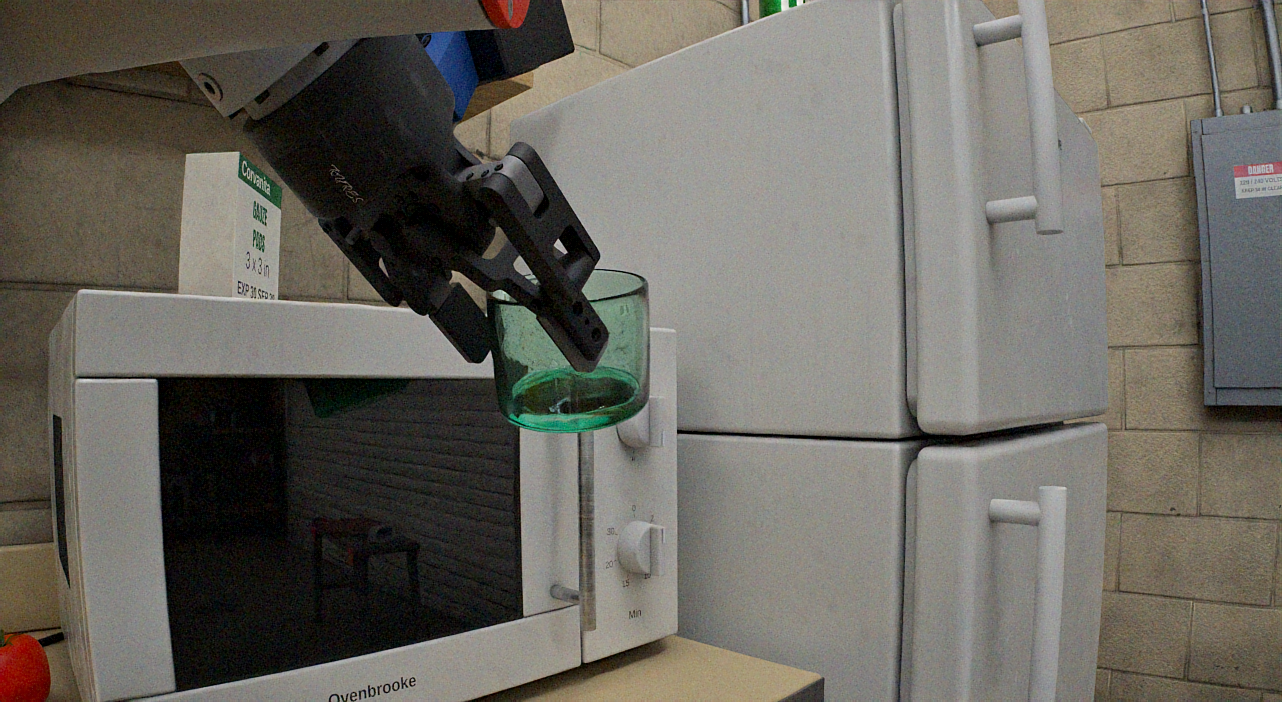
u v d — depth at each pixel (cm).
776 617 67.4
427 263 32.7
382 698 45.4
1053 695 54.2
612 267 81.8
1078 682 86.4
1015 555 63.5
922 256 57.8
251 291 49.3
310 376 42.4
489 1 13.1
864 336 61.4
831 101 63.1
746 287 69.6
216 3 12.2
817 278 64.4
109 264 66.2
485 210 30.4
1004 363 60.6
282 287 80.6
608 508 60.2
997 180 60.3
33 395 60.6
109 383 33.8
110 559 33.6
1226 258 155.3
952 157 55.8
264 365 40.3
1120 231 181.6
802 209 65.3
